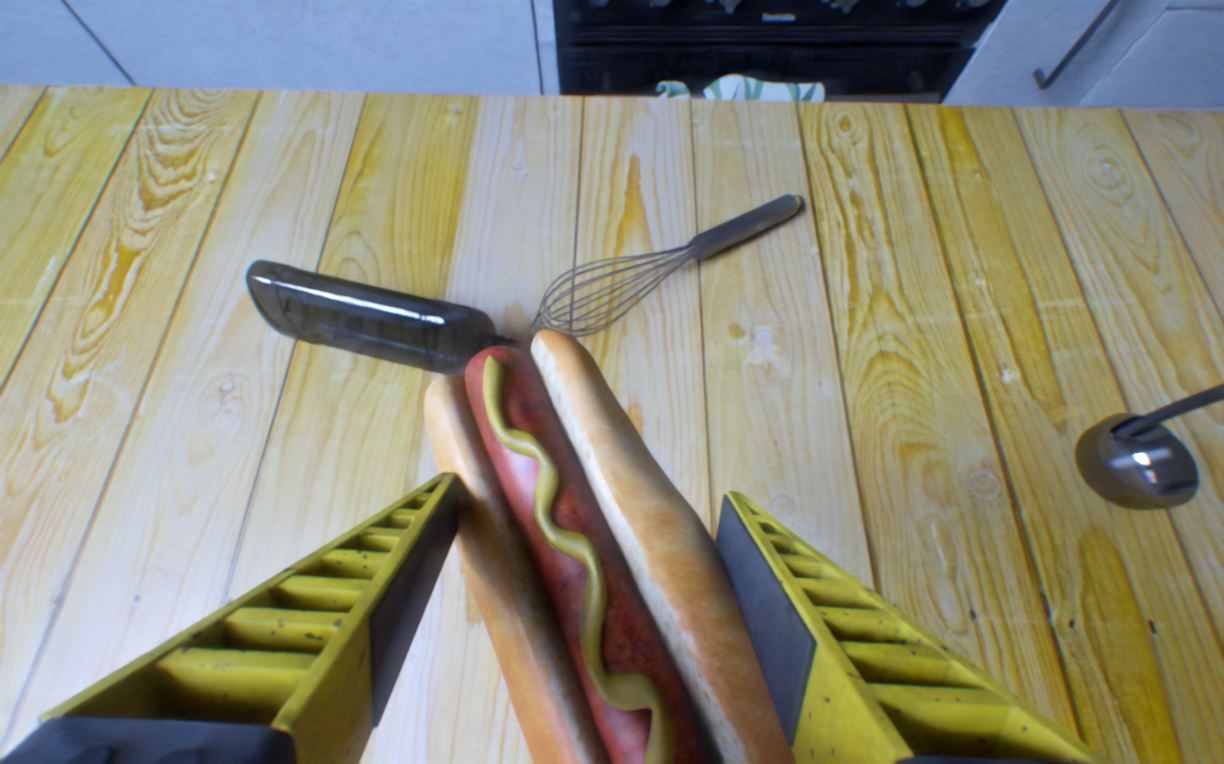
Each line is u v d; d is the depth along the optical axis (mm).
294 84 817
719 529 152
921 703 79
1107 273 492
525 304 474
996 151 551
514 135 555
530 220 511
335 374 446
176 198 518
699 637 125
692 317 470
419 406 435
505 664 135
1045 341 463
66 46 761
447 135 554
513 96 577
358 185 527
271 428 427
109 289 477
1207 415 437
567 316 470
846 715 81
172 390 439
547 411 154
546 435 148
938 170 540
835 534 398
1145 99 859
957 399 441
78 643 365
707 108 572
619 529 137
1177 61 801
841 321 470
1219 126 568
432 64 791
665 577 131
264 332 461
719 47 779
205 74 801
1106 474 380
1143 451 360
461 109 569
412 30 747
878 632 99
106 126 555
